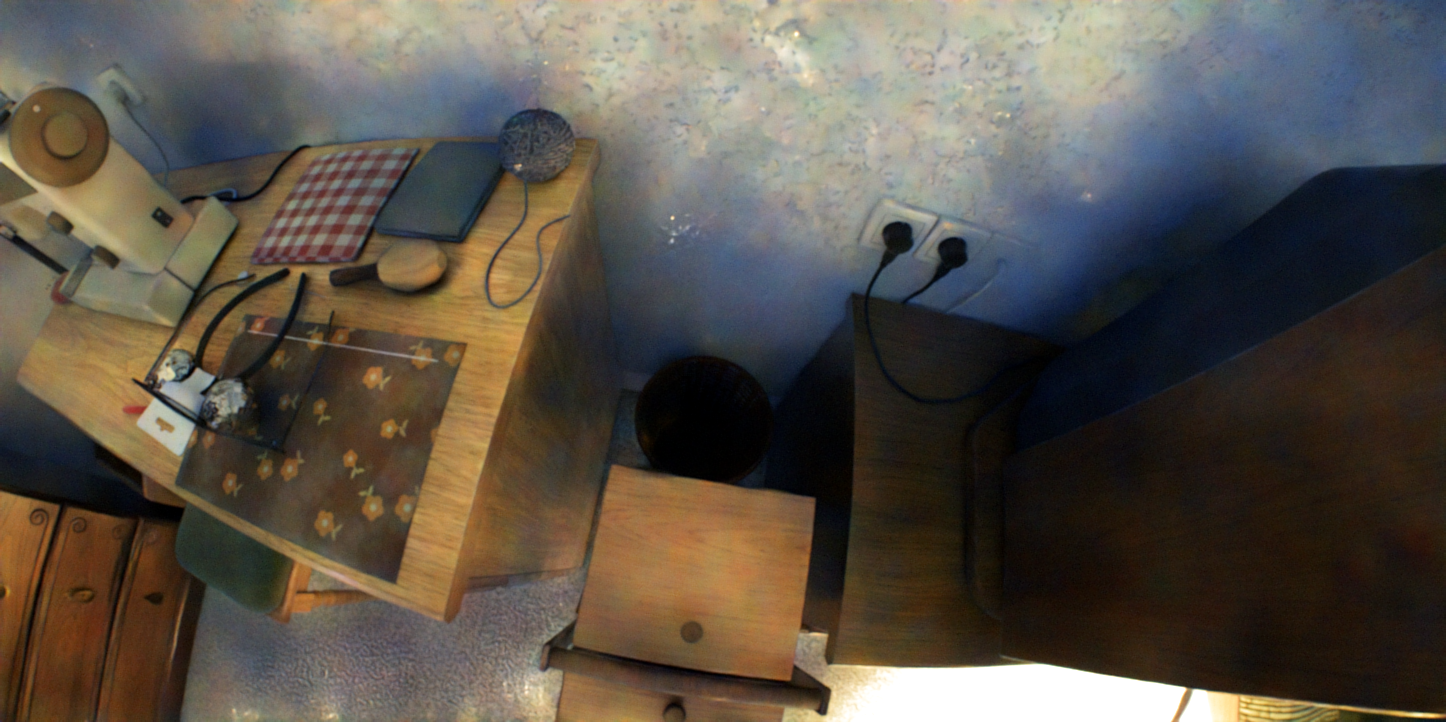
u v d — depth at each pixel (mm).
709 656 406
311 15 321
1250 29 110
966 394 520
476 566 358
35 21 229
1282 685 80
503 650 907
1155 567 201
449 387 336
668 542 456
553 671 886
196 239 381
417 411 329
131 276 350
